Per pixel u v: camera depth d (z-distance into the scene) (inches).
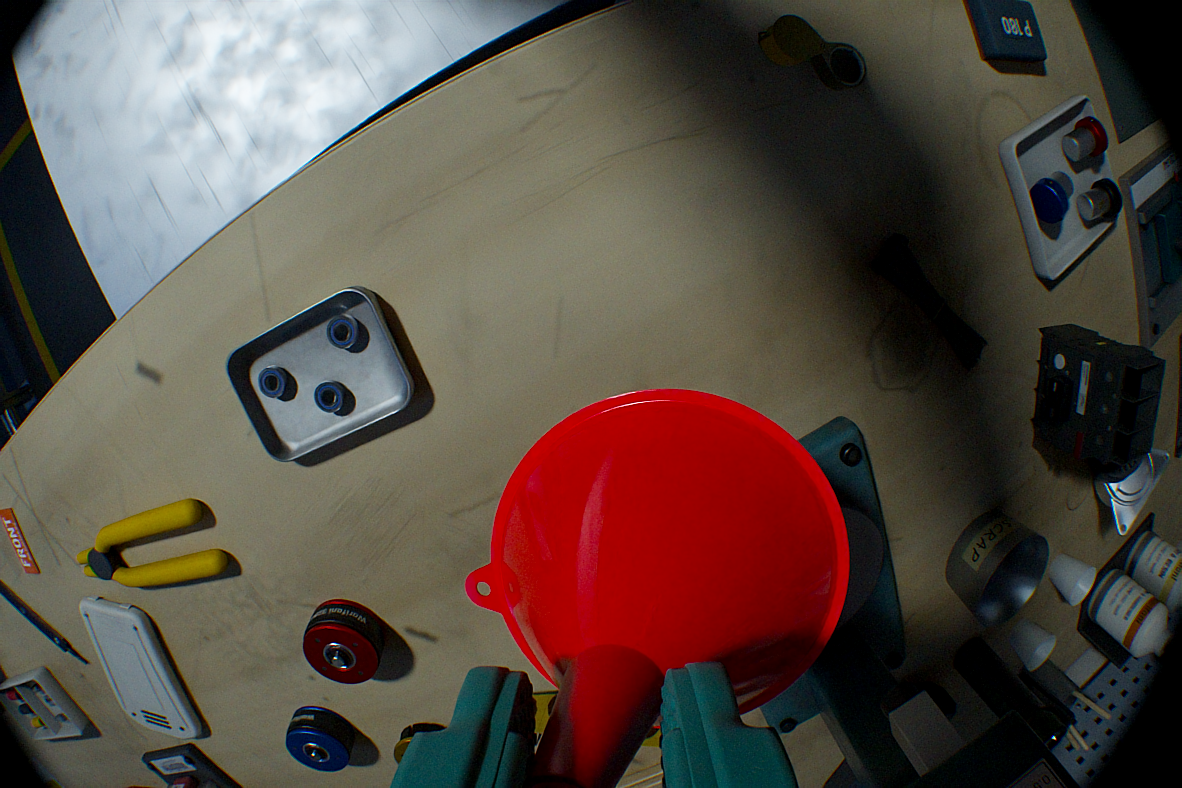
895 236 10.94
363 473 11.68
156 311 10.22
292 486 11.62
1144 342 12.66
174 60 12.15
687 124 10.27
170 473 11.26
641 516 5.50
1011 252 11.59
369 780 14.60
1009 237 11.47
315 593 12.42
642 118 10.18
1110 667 15.60
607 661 4.16
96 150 12.50
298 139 13.49
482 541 12.36
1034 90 10.33
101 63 11.62
